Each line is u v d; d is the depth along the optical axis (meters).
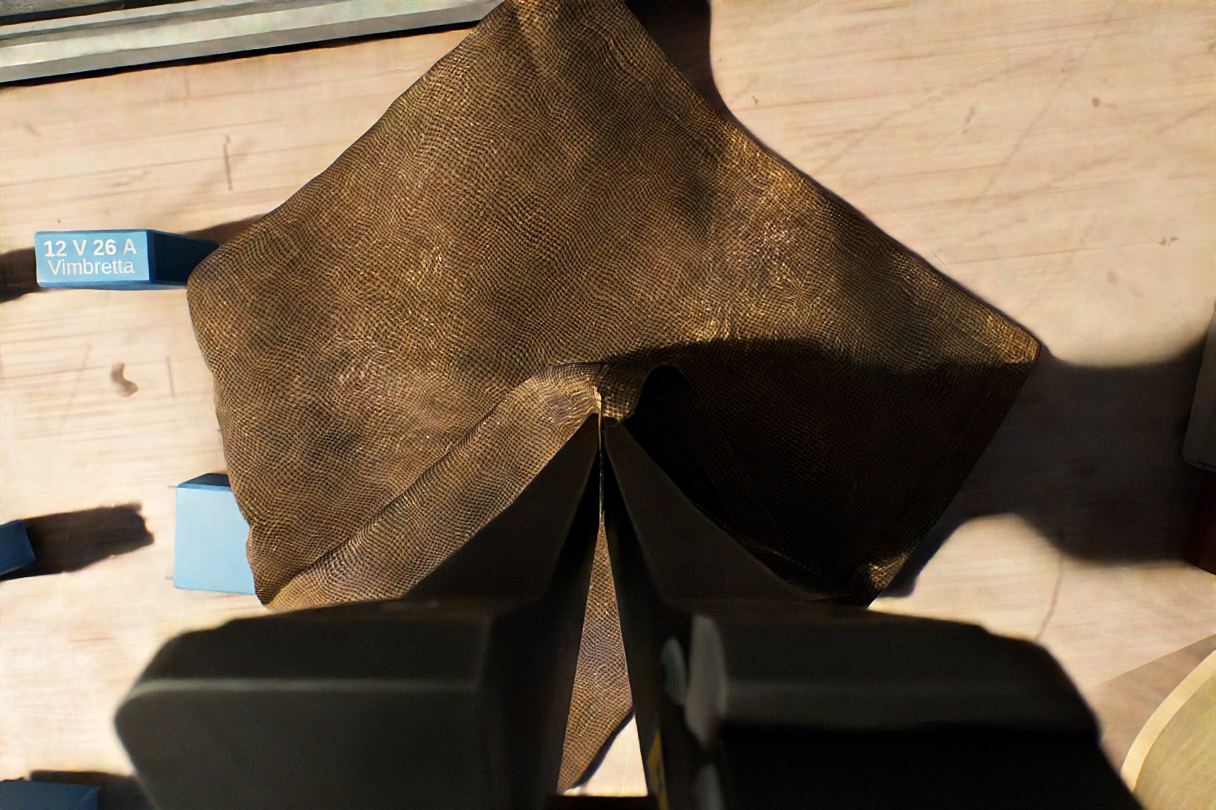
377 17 0.157
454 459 0.151
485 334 0.150
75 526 0.180
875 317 0.159
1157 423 0.167
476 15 0.159
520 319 0.151
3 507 0.180
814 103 0.165
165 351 0.176
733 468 0.154
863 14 0.164
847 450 0.154
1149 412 0.167
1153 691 0.171
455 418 0.159
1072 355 0.167
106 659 0.182
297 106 0.171
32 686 0.183
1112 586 0.170
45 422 0.178
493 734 0.051
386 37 0.169
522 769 0.066
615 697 0.174
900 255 0.164
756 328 0.158
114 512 0.179
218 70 0.171
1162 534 0.168
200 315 0.150
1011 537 0.170
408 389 0.155
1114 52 0.162
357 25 0.159
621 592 0.101
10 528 0.172
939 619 0.051
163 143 0.173
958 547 0.171
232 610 0.179
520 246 0.149
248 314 0.150
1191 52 0.161
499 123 0.146
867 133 0.165
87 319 0.176
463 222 0.147
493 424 0.150
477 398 0.156
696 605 0.063
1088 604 0.170
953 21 0.163
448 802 0.052
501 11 0.145
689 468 0.156
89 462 0.179
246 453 0.155
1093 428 0.167
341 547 0.154
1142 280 0.165
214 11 0.176
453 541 0.156
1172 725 0.156
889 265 0.163
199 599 0.180
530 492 0.093
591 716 0.174
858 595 0.163
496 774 0.053
